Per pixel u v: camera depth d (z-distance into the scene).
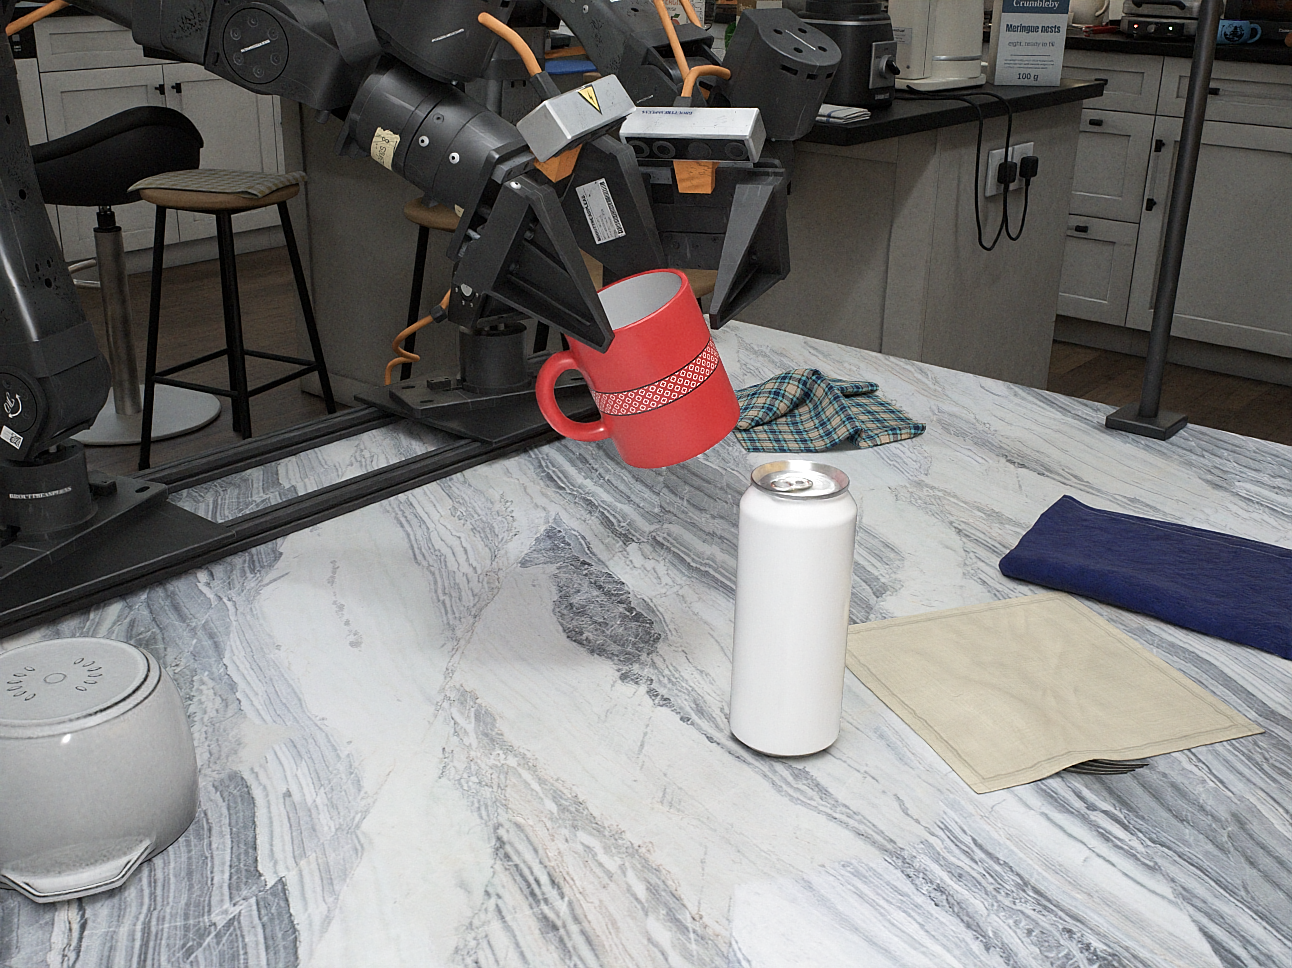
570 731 0.853
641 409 0.832
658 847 0.748
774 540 0.775
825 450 1.315
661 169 0.951
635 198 0.863
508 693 0.893
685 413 0.835
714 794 0.794
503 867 0.730
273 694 0.886
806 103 0.957
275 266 5.209
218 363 4.081
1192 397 3.964
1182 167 1.297
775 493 0.772
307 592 1.020
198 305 4.674
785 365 1.565
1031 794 0.800
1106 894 0.719
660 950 0.673
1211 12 1.247
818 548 0.774
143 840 0.722
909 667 0.927
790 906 0.705
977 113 2.511
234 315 3.067
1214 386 4.064
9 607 0.931
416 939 0.677
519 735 0.847
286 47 0.821
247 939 0.675
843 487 0.793
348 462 1.262
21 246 0.939
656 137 0.908
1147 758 0.837
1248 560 1.066
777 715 0.812
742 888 0.717
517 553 1.089
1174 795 0.802
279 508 1.114
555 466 1.263
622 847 0.747
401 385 1.353
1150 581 1.018
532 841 0.750
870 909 0.704
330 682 0.901
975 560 1.094
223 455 1.217
